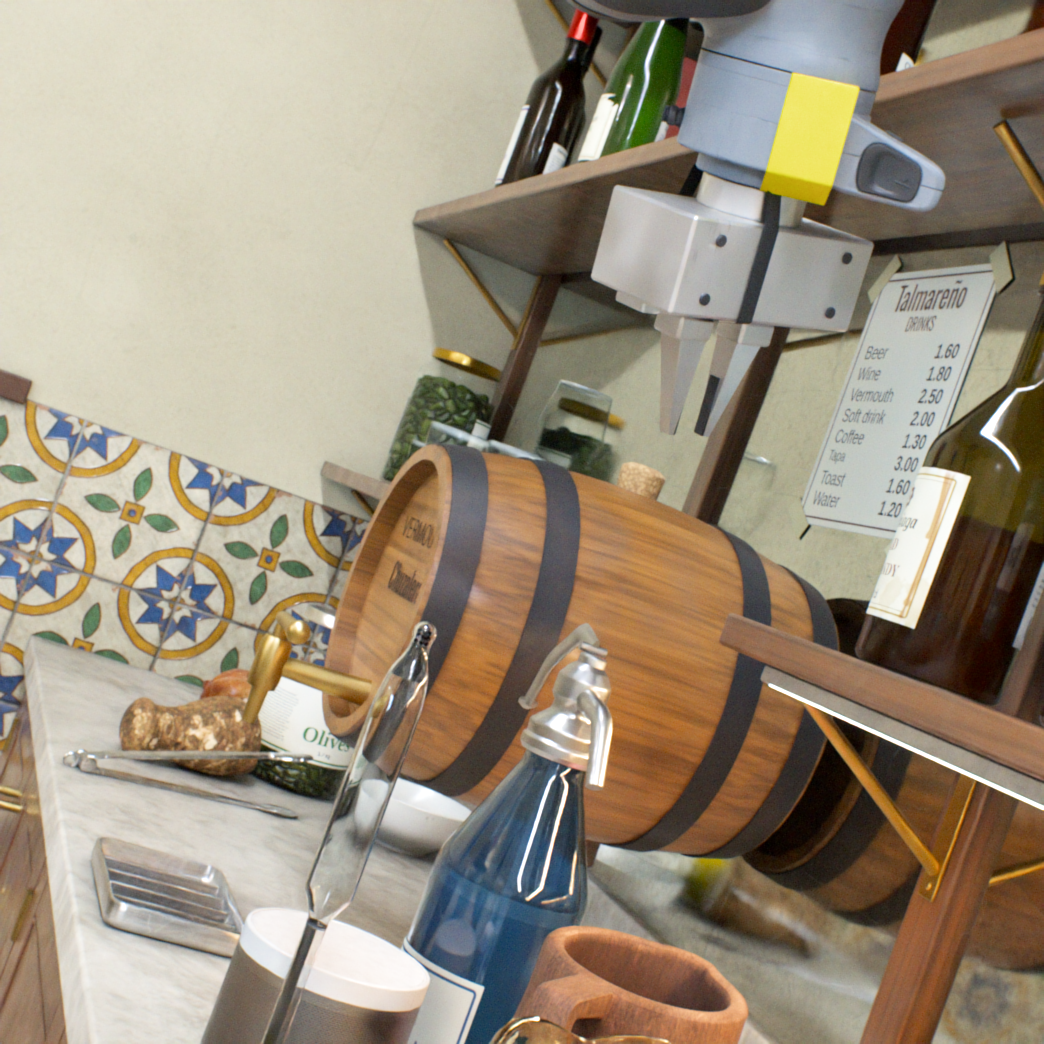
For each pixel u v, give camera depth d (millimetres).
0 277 2290
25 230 2293
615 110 1866
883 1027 1156
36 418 2322
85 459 2346
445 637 1222
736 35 811
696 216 804
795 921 1323
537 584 1237
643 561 1281
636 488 1372
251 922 910
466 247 2473
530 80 2476
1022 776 799
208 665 2426
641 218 831
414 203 2444
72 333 2324
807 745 1319
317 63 2384
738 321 845
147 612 2393
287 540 2440
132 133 2321
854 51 809
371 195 2425
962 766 843
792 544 1533
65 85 2290
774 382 1682
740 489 1670
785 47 802
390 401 2464
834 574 1447
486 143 2466
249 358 2398
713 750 1283
